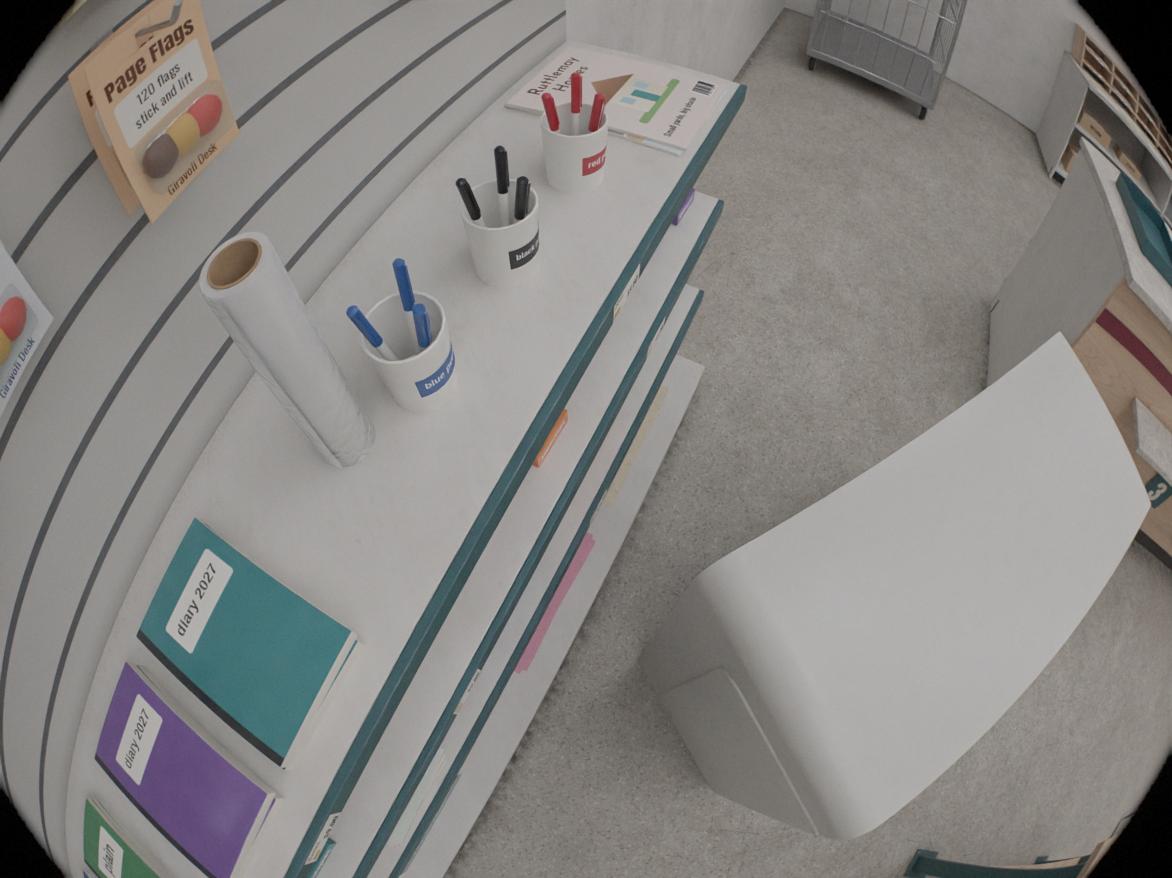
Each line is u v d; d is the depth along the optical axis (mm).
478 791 1182
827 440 1679
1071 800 1097
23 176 231
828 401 1731
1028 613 602
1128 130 1806
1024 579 622
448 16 631
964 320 1872
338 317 668
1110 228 948
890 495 678
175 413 538
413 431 605
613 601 1504
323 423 509
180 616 486
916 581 632
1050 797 1132
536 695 1278
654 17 1295
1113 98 1619
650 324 995
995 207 2170
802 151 2231
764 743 668
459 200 742
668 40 1467
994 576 627
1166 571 1401
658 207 731
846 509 672
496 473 586
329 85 529
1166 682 1175
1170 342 850
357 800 689
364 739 479
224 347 576
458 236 714
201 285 353
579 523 1151
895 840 1181
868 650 602
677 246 1068
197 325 524
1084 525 646
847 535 659
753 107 2362
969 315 1883
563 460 897
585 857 1227
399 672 506
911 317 1869
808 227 2032
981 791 1204
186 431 564
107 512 474
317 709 470
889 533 658
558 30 890
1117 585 1419
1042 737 1242
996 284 1957
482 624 799
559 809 1284
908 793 524
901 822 1204
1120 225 905
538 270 688
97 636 484
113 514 484
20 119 185
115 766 407
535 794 1301
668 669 1079
